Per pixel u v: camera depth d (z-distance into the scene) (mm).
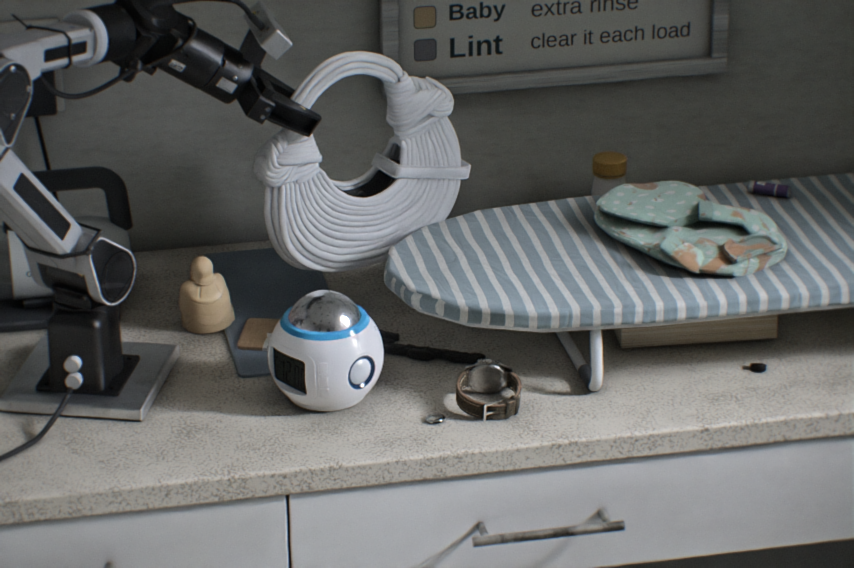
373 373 2630
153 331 2819
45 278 2649
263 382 2704
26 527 2508
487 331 2809
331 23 2958
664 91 3078
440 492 2583
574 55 3024
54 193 2962
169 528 2539
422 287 2654
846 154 3163
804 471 2658
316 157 2734
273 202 2742
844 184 2891
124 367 2698
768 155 3142
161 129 2972
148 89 2948
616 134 3089
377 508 2577
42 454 2566
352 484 2552
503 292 2640
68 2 2886
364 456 2554
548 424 2611
